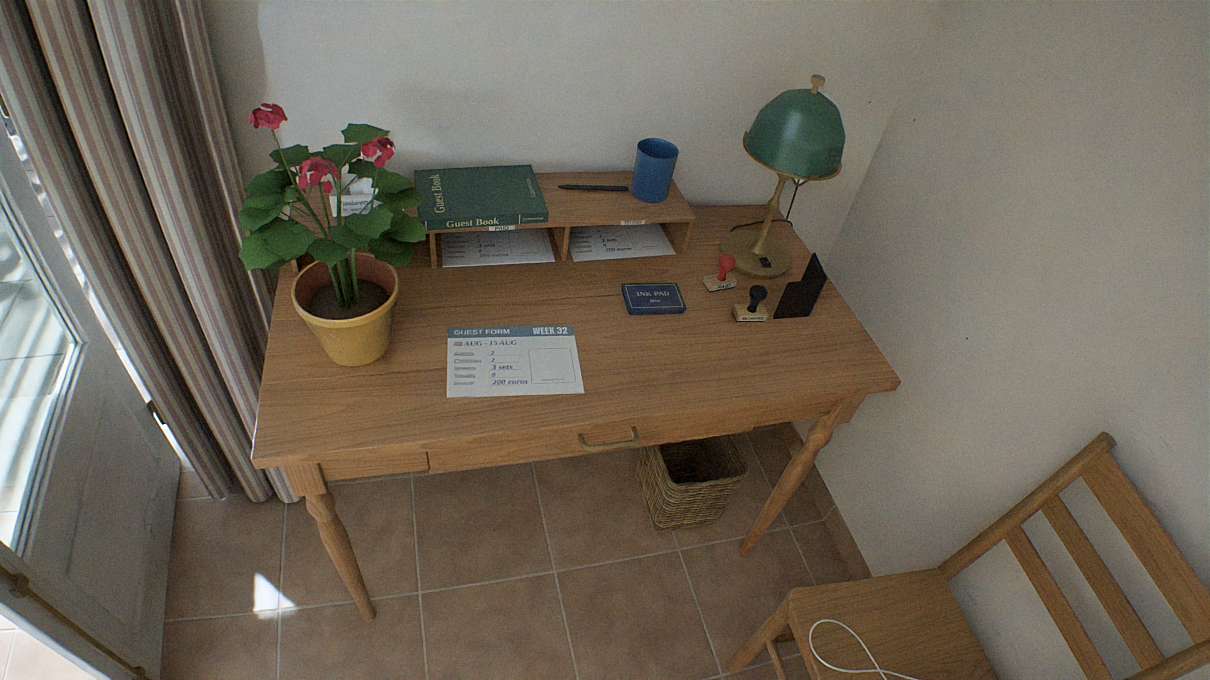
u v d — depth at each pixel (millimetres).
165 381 1182
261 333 1267
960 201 1193
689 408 986
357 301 921
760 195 1441
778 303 1136
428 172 1153
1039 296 1036
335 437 863
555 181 1224
